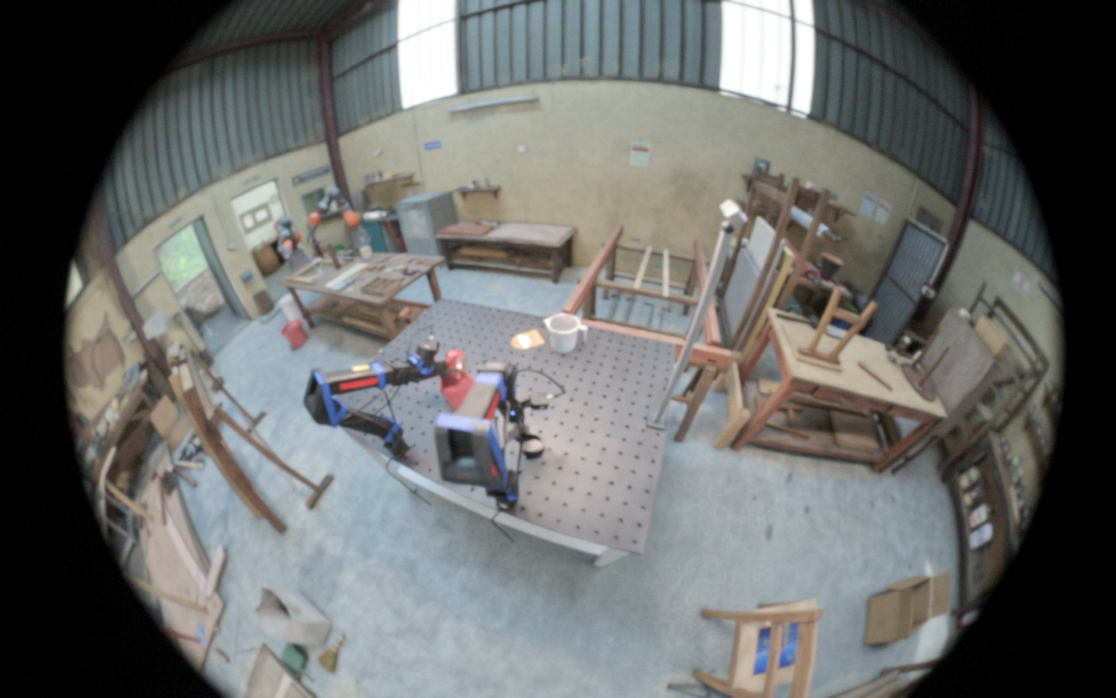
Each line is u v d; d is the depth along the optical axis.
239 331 2.829
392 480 1.548
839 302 2.197
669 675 0.702
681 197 2.765
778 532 1.239
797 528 1.228
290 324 2.527
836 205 1.912
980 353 0.526
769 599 0.931
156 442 1.054
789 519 1.287
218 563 0.619
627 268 3.615
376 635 0.783
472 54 2.117
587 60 2.002
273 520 1.031
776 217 2.477
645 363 1.122
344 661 0.576
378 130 3.011
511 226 3.472
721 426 1.884
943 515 0.755
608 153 2.677
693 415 1.666
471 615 0.987
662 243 3.223
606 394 1.004
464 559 1.228
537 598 1.089
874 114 1.109
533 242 3.058
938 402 0.876
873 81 0.809
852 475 1.408
